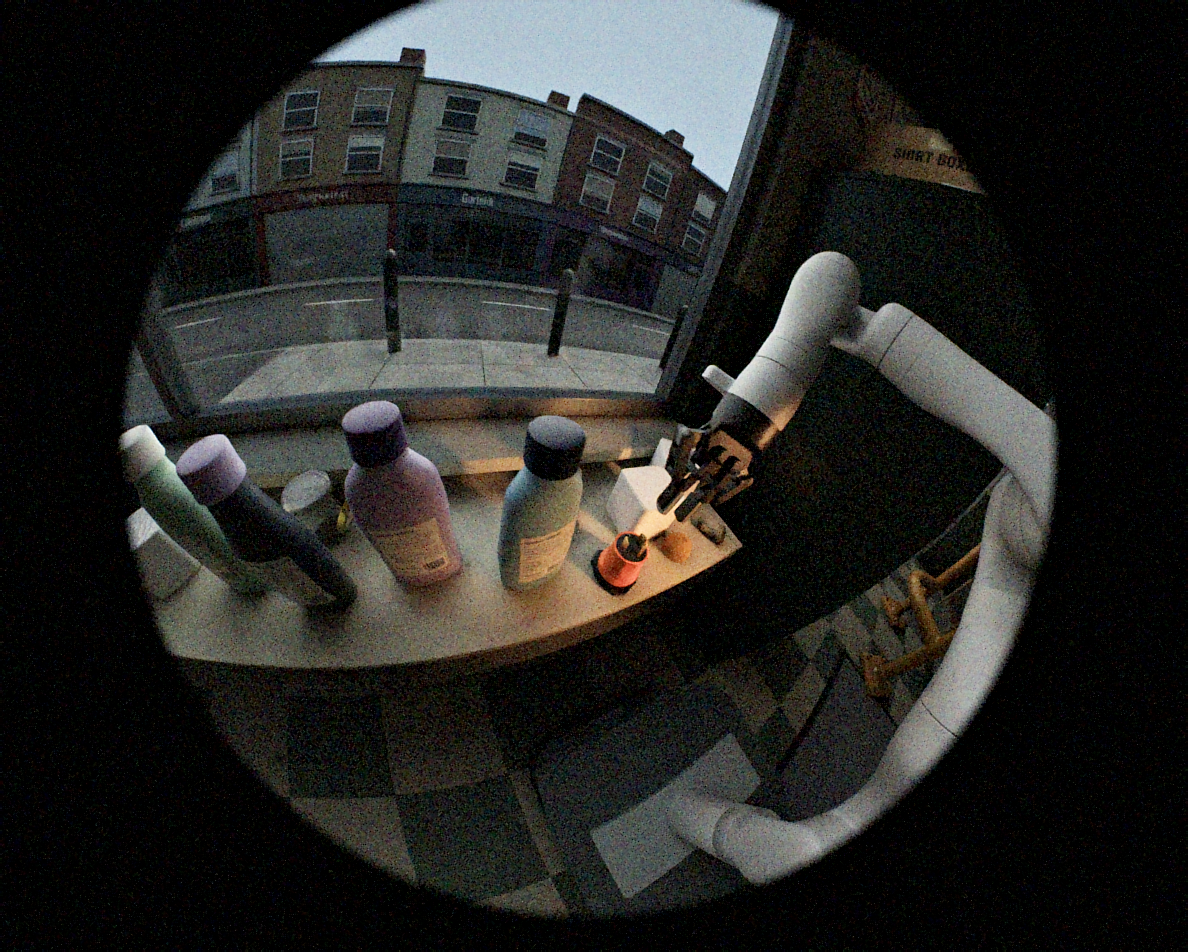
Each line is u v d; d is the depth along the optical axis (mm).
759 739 451
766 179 318
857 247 279
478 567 305
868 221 239
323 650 152
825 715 475
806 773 315
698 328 532
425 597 251
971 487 158
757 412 219
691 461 282
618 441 519
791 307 200
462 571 293
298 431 296
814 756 357
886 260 238
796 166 280
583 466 526
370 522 171
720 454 248
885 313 132
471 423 446
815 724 455
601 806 204
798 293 191
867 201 223
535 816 264
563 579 325
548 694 542
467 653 218
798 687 592
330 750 217
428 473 193
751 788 211
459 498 383
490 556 323
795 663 676
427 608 241
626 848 137
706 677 640
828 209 300
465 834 187
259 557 105
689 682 624
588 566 350
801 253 391
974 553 469
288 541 125
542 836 222
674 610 839
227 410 211
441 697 453
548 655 565
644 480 395
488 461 387
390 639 197
